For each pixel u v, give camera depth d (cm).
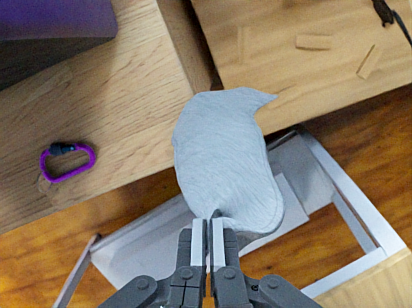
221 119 30.2
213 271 14.7
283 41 67.3
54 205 38.1
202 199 19.3
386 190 133.7
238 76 69.4
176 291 12.8
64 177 35.9
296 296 13.0
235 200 19.2
